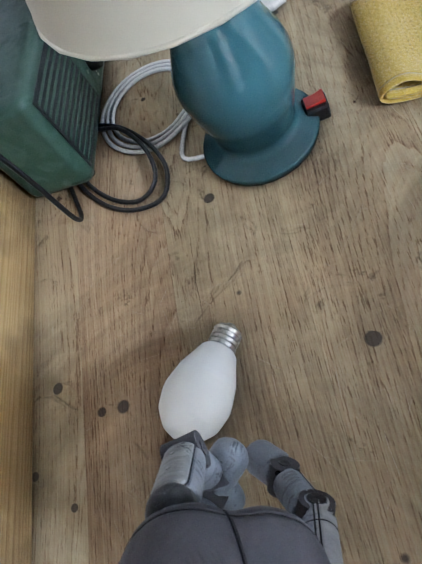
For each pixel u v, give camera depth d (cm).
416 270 39.6
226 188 50.3
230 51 37.3
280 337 41.6
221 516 15.5
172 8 26.3
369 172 44.8
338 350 39.4
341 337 39.7
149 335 46.6
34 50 49.5
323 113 48.1
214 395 36.6
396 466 34.6
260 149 46.8
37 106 47.4
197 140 54.5
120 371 46.2
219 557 14.1
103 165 58.7
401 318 38.5
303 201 46.2
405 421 35.5
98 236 54.3
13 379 46.7
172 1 26.1
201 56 37.7
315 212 45.3
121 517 40.5
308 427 37.8
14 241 53.8
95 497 42.0
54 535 42.0
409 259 40.2
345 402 37.6
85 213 56.5
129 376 45.6
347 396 37.7
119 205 55.0
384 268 40.7
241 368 41.8
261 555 14.4
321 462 36.5
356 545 33.5
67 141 51.5
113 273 51.3
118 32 27.8
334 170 46.3
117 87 62.9
